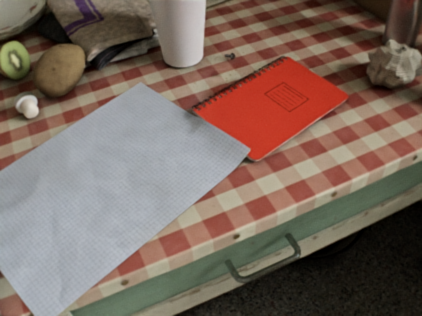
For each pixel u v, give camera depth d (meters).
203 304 1.226
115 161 0.542
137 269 0.443
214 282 0.609
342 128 0.564
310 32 0.715
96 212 0.491
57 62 0.605
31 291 0.429
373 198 0.661
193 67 0.663
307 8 0.768
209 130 0.560
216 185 0.510
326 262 1.295
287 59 0.649
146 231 0.472
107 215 0.488
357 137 0.552
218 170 0.524
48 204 0.501
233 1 0.794
